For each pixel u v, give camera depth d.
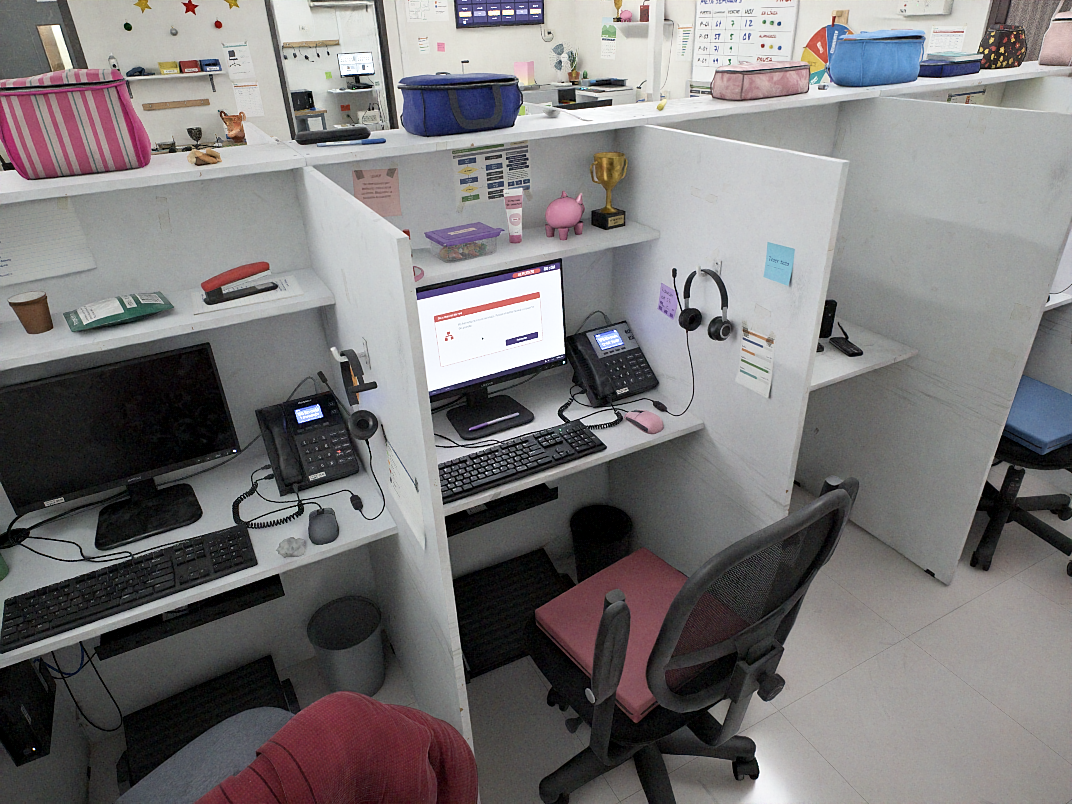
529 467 1.652
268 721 1.382
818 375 2.041
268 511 1.569
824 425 2.591
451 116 1.569
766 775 1.757
